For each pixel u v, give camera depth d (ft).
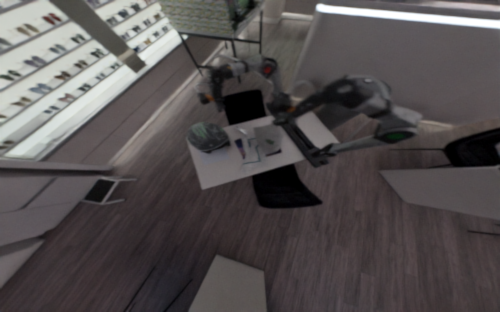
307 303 3.234
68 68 3.327
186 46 5.304
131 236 3.901
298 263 3.566
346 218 4.005
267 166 2.305
